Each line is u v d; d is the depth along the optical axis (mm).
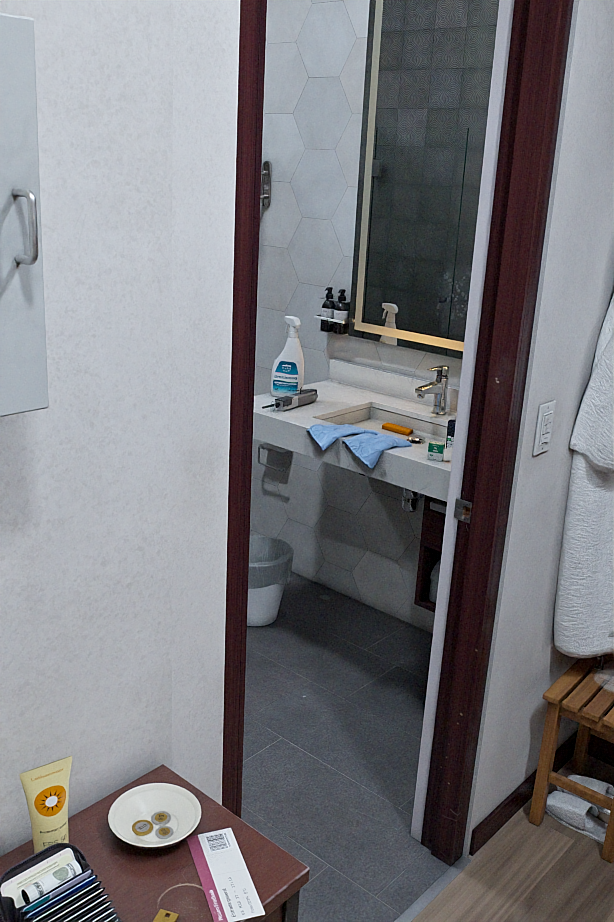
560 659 2440
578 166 1805
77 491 1059
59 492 1040
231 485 1275
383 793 2507
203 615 1285
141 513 1145
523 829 2393
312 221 3361
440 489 2512
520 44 1695
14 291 823
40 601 1058
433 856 2283
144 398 1101
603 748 2677
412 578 3397
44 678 1092
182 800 1183
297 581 3756
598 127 1829
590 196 1879
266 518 3880
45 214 936
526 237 1758
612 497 2178
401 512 3365
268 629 3359
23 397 859
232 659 1376
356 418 3127
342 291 3269
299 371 3113
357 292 3230
